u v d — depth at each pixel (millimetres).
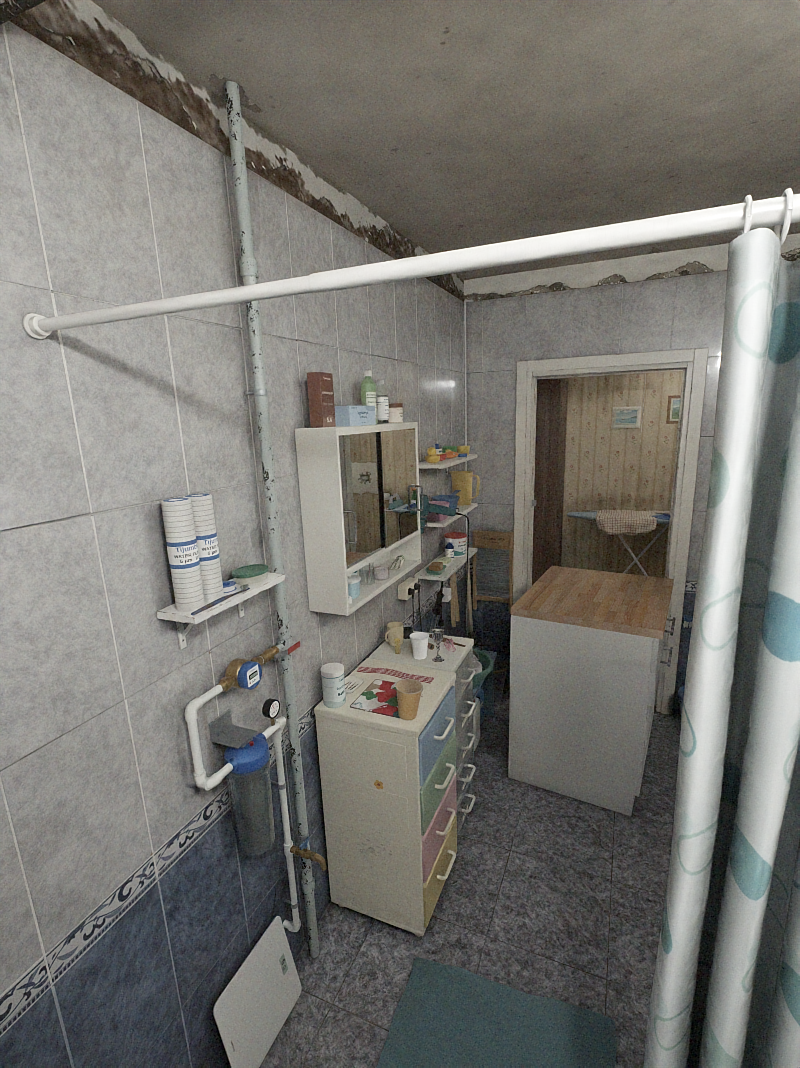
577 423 4912
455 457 2778
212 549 1200
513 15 1032
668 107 1370
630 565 4819
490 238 2354
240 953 1534
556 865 2155
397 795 1745
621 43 1123
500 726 3120
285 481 1589
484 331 3091
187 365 1215
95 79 972
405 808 1744
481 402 3195
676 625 3039
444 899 2022
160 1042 1269
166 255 1141
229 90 1205
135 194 1063
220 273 1291
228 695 1414
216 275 1279
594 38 1104
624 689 2280
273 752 1621
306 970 1780
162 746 1217
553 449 4535
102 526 1043
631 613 2339
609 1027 1577
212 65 1145
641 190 1892
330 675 1757
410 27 1054
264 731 1448
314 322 1679
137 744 1153
